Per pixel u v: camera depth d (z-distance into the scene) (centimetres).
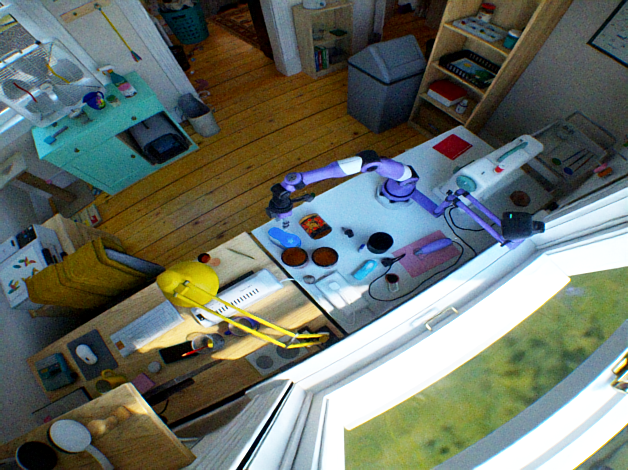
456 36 135.0
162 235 195.5
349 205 117.2
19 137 151.1
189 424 84.9
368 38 240.3
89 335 102.1
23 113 130.2
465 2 109.4
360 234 113.0
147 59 160.5
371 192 118.9
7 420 70.8
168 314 103.8
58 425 36.4
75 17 107.6
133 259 114.4
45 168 186.5
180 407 92.9
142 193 207.7
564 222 69.4
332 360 76.0
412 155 124.6
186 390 95.3
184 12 227.6
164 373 97.5
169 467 38.6
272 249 111.9
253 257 112.5
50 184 180.4
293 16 182.6
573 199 80.9
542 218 88.3
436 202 116.7
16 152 158.5
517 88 147.9
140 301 107.3
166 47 158.2
